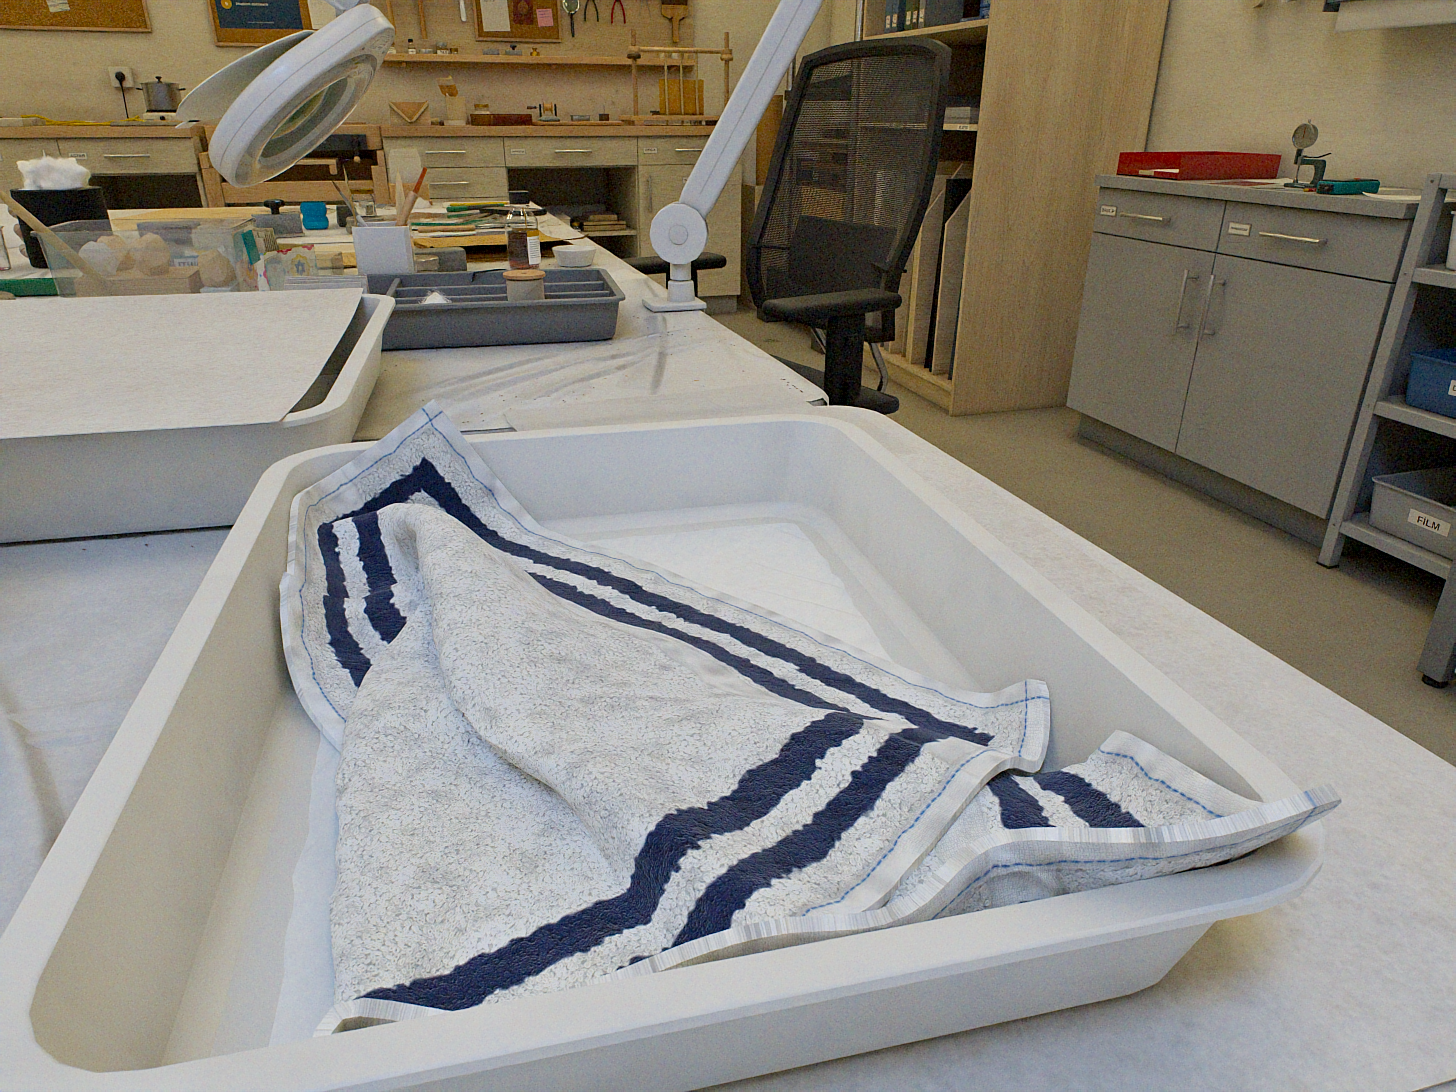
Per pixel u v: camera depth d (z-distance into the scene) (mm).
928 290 3541
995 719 351
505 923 259
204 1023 243
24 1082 174
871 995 218
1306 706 384
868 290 1696
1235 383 2460
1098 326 2928
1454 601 1723
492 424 732
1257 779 254
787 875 261
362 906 263
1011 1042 245
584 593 450
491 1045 181
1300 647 1921
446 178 4373
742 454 548
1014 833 222
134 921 234
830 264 1992
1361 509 2281
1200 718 279
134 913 235
